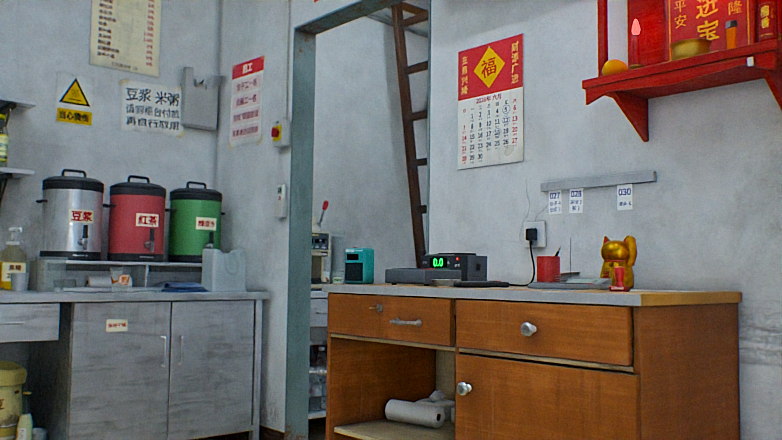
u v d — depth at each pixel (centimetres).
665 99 213.2
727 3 198.6
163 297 321.4
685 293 172.8
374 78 491.3
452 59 278.2
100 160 367.7
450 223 274.1
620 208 221.5
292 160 353.8
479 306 192.6
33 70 348.4
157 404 319.7
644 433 159.7
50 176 351.5
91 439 300.4
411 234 507.5
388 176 495.7
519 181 251.2
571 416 170.0
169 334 324.8
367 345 251.9
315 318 383.6
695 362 176.6
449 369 268.0
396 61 474.3
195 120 397.2
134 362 313.8
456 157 273.7
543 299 177.9
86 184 334.1
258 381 354.6
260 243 370.8
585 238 230.6
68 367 298.6
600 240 226.5
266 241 366.8
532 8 251.3
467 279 236.1
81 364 299.1
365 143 483.5
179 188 375.7
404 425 244.8
